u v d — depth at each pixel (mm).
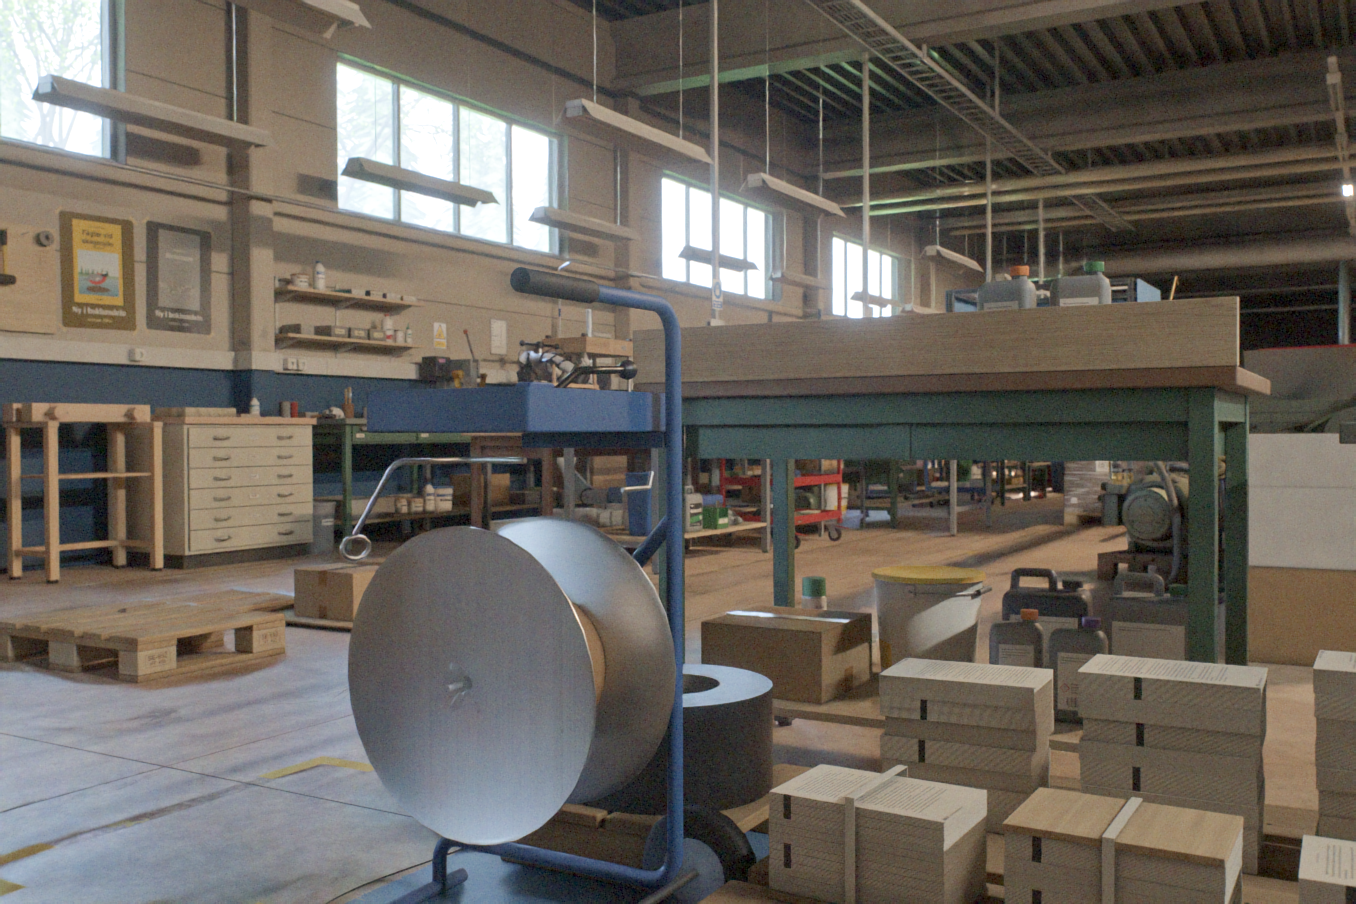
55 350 7147
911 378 2386
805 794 1428
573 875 2150
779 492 3234
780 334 2526
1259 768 1561
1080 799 1373
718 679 2344
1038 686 1668
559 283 1547
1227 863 1196
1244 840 1514
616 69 12484
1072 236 24221
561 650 1608
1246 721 1507
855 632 2777
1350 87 13379
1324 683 1463
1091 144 14808
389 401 1687
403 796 1752
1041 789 1413
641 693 1777
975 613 2806
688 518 7140
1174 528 6023
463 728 1694
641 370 2698
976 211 20333
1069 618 2700
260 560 7589
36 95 6708
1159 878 1218
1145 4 9955
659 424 1852
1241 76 13879
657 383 2679
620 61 12458
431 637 1721
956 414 2387
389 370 9558
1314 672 1469
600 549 1809
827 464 9325
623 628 1791
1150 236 23487
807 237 16607
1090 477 9871
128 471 7314
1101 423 2289
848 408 2501
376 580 1771
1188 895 1204
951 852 1344
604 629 1807
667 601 1827
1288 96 13686
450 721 1706
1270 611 4070
